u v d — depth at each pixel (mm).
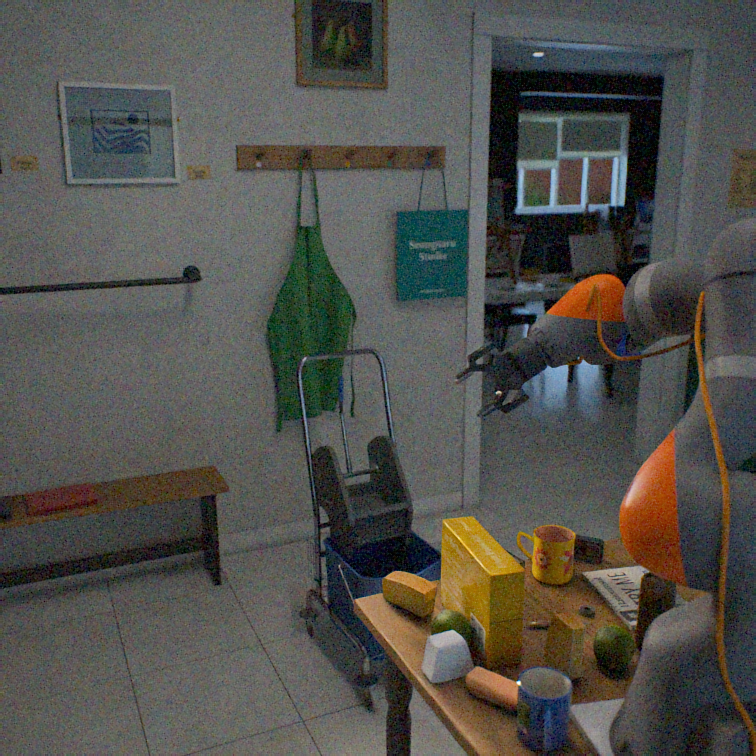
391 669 1623
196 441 3292
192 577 3272
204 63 2968
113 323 3051
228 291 3202
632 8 3655
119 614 3004
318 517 2663
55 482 3100
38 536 3121
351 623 2570
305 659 2723
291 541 3563
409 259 3420
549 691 1267
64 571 3032
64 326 2982
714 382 1138
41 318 2944
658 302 1355
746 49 3973
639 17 3681
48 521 2856
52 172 2847
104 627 2920
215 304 3193
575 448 4740
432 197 3468
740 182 4154
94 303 3006
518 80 9453
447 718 1298
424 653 1400
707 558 1028
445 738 2343
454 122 3429
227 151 3075
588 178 12499
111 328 3052
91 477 3152
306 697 2528
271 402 3385
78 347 3020
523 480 4262
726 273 1171
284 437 3447
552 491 4115
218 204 3107
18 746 2320
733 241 1179
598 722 1254
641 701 1145
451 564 1549
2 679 2626
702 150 4007
